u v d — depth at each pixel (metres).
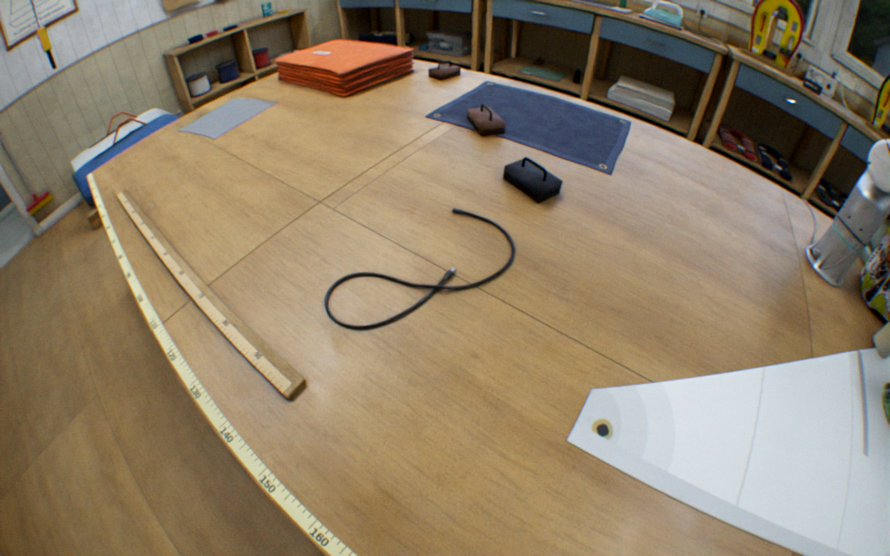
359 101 1.205
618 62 2.448
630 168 0.872
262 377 0.492
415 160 0.896
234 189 0.847
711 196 0.791
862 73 1.016
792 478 0.296
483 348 0.523
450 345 0.529
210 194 0.839
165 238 0.725
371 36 3.347
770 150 1.846
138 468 0.848
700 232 0.690
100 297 1.374
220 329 0.538
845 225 0.481
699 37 1.589
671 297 0.568
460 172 0.852
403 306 0.582
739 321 0.516
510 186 0.808
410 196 0.788
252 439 0.424
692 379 0.452
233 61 2.528
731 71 1.516
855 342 0.423
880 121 0.941
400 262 0.650
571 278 0.611
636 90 2.112
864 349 0.403
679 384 0.450
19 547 0.456
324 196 0.801
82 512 0.677
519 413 0.449
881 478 0.202
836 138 1.175
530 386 0.476
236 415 0.447
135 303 1.352
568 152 0.918
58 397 0.972
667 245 0.663
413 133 1.004
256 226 0.737
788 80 1.248
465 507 0.366
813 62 1.303
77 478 0.761
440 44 2.938
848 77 1.120
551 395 0.464
